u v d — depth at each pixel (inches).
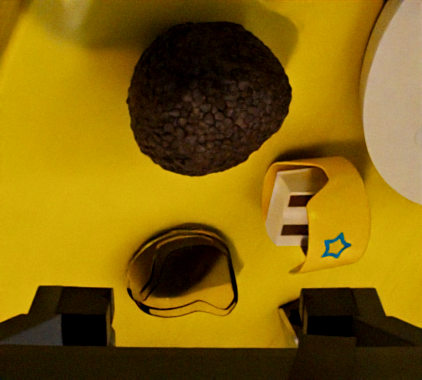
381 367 6.30
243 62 15.58
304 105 18.95
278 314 22.75
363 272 22.77
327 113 19.27
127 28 16.60
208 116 15.51
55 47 16.39
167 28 16.86
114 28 16.52
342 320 7.94
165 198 19.34
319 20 17.76
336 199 18.52
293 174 19.24
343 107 19.30
